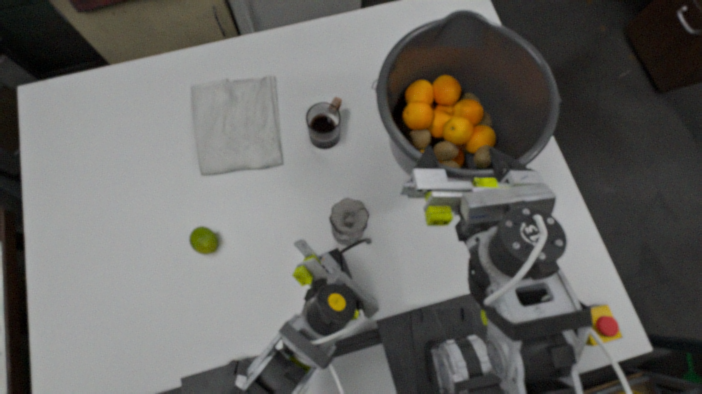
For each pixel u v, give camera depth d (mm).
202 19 1311
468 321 791
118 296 846
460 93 879
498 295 372
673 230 1764
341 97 986
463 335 784
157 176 923
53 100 978
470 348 622
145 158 936
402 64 796
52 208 900
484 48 806
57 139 949
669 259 1727
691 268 1716
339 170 930
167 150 942
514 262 364
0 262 957
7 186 1801
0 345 903
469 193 405
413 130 865
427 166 502
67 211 898
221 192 913
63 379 799
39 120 963
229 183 920
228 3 1397
